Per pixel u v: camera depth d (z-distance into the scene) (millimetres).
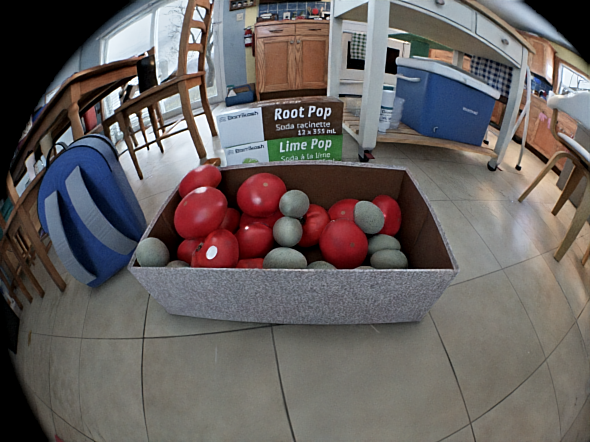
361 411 314
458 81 561
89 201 256
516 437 223
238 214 496
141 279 299
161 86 497
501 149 787
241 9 946
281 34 1112
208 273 285
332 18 543
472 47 476
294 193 432
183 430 258
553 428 189
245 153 665
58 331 285
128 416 237
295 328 408
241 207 447
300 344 389
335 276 291
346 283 304
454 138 801
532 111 1394
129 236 431
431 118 714
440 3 209
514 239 592
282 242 421
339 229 425
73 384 211
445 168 852
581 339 327
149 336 365
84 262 339
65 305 352
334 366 365
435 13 272
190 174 391
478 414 285
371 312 375
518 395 289
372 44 411
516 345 366
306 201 446
